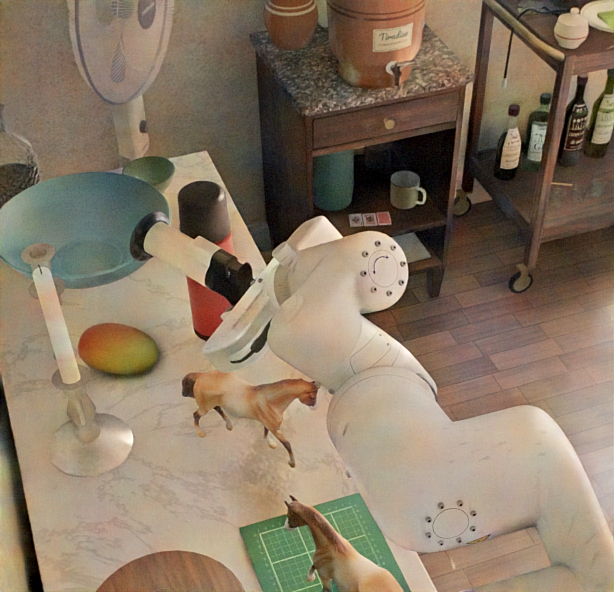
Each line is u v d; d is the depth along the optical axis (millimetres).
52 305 1039
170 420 1432
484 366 2738
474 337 2822
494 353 2774
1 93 2472
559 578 626
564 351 2777
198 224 1379
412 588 1228
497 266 3047
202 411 1353
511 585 629
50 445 1391
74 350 1262
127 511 1317
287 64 2448
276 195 2804
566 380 2696
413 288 2977
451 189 2654
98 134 2643
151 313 1598
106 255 1694
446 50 2491
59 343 1077
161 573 1046
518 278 2906
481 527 640
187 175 1877
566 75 2432
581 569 629
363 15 2198
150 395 1468
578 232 2853
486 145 3143
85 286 1562
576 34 2472
